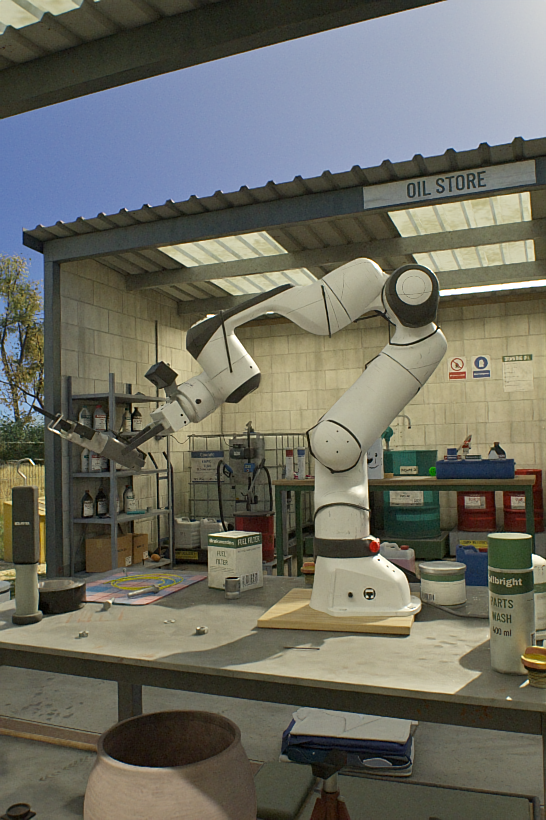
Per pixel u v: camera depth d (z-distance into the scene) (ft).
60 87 9.863
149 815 3.979
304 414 26.297
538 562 3.799
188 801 4.030
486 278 20.618
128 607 4.841
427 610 4.536
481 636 3.894
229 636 4.047
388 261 20.588
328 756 4.705
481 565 14.690
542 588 3.766
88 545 18.887
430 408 24.457
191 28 9.039
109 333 20.795
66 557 18.481
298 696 3.455
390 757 7.818
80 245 18.130
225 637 4.028
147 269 21.128
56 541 18.137
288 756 8.067
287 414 26.566
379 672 3.340
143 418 22.320
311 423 26.175
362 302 4.494
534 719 3.022
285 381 26.651
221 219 16.521
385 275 4.536
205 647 3.836
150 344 22.907
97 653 3.765
